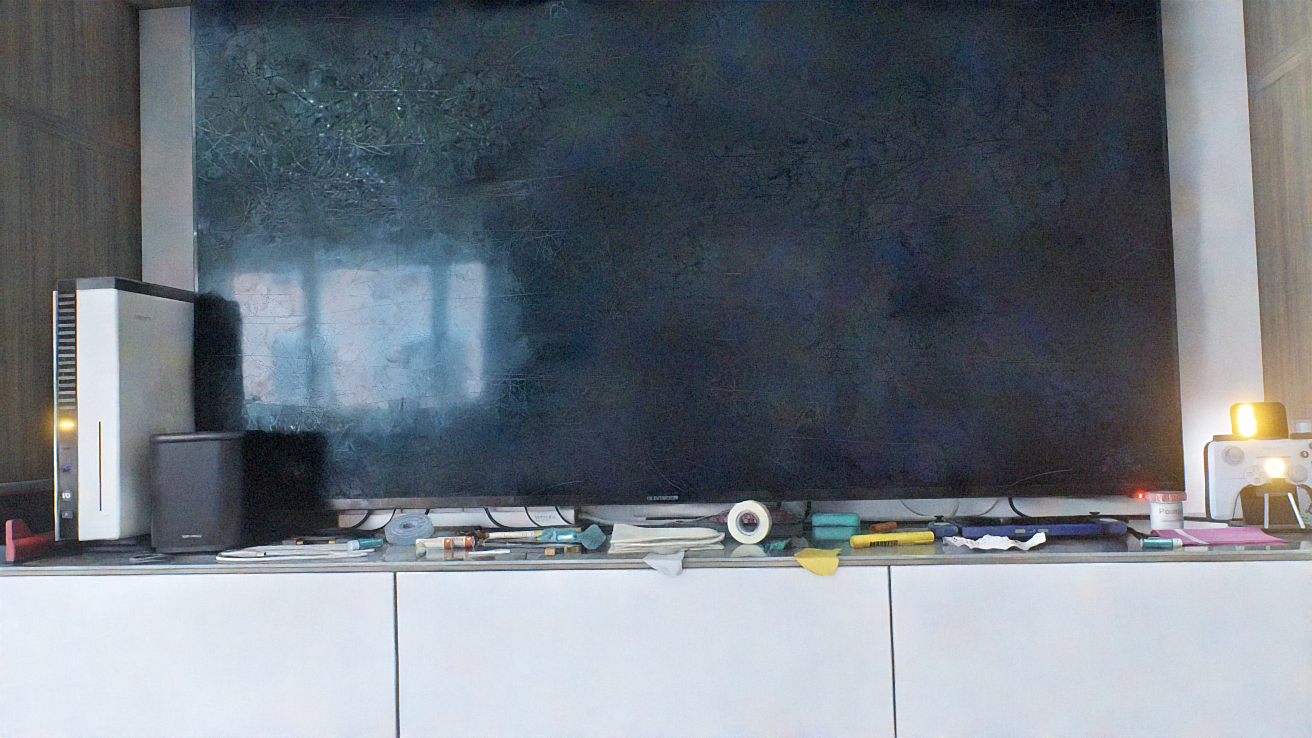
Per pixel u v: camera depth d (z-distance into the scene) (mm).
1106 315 1463
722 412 1524
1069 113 1479
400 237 1594
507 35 1585
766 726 1233
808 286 1515
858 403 1500
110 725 1334
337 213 1608
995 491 1471
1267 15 1517
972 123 1495
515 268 1570
